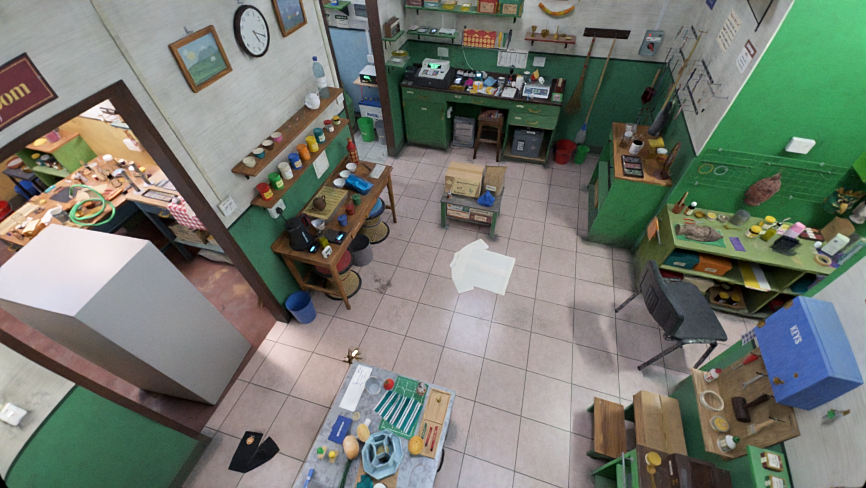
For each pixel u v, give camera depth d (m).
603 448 2.217
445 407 1.802
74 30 1.315
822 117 2.240
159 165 1.820
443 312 3.093
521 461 2.352
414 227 3.798
